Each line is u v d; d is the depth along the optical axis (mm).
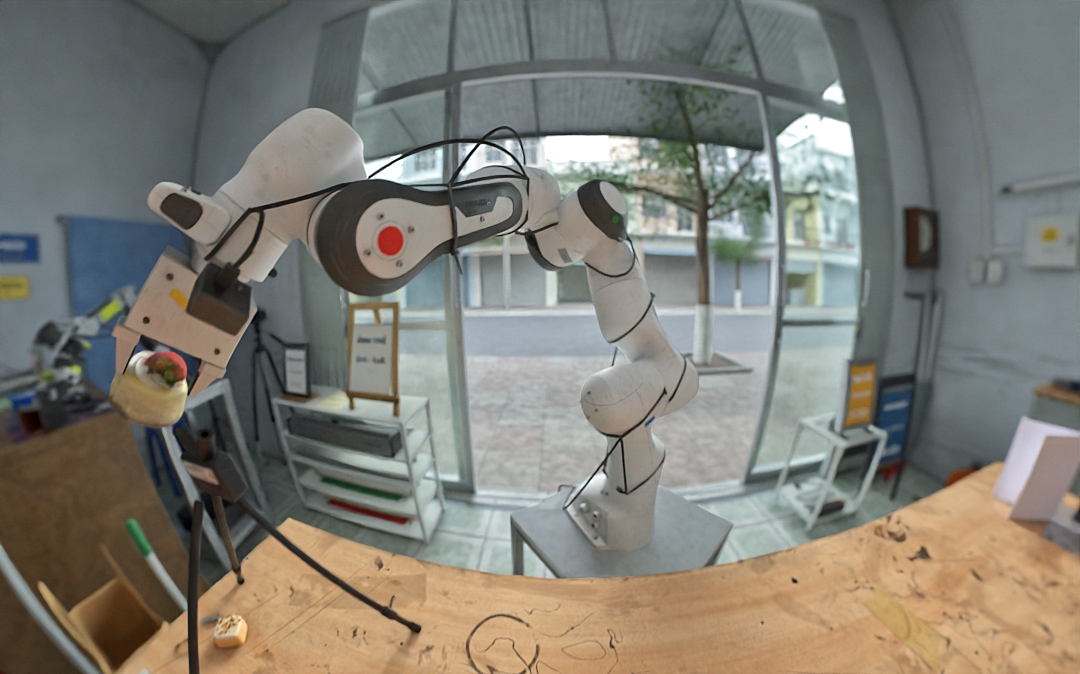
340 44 1150
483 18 1490
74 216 632
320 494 1304
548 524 556
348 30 1131
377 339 1098
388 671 152
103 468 332
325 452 1252
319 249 190
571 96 2305
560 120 2682
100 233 799
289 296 1404
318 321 1392
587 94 2261
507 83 2165
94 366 789
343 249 188
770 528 948
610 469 495
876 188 879
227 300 147
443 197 248
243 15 1079
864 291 977
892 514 200
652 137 2737
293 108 1249
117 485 357
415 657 171
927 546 130
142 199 1069
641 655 166
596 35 1608
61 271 617
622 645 180
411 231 216
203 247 167
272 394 1533
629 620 206
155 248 1184
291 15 1155
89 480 287
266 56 1220
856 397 809
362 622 198
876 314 976
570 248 497
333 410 1081
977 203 515
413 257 231
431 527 1182
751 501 1161
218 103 1318
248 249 148
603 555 455
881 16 628
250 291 177
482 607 235
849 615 122
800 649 118
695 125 2451
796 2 781
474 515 1339
